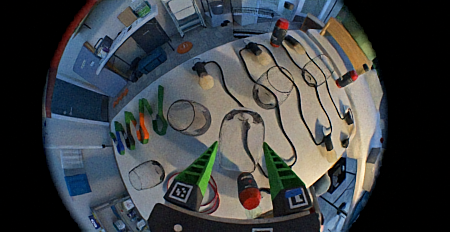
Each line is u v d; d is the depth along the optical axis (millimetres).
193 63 302
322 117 216
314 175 196
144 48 1255
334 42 208
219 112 280
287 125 241
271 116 253
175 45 1309
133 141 316
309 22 750
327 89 219
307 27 879
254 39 293
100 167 896
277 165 91
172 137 295
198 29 1287
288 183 70
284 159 218
